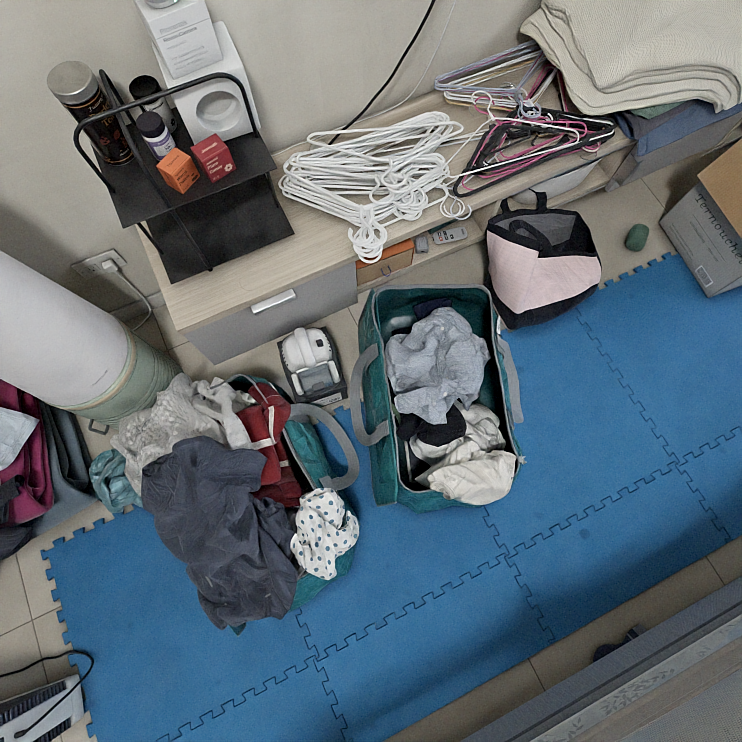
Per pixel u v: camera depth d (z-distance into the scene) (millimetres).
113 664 1271
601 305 1578
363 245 1088
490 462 1080
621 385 1496
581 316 1566
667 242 1659
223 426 1111
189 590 1324
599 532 1367
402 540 1362
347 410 1474
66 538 1375
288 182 1150
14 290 820
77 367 1005
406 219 1160
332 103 1175
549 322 1560
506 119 1163
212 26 764
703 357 1523
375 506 1389
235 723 1230
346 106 1203
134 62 885
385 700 1245
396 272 1392
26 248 1148
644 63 1112
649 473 1416
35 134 920
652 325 1556
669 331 1550
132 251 1317
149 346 1304
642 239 1606
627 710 834
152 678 1261
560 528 1371
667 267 1619
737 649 854
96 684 1257
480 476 1078
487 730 1091
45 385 992
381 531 1369
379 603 1313
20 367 909
